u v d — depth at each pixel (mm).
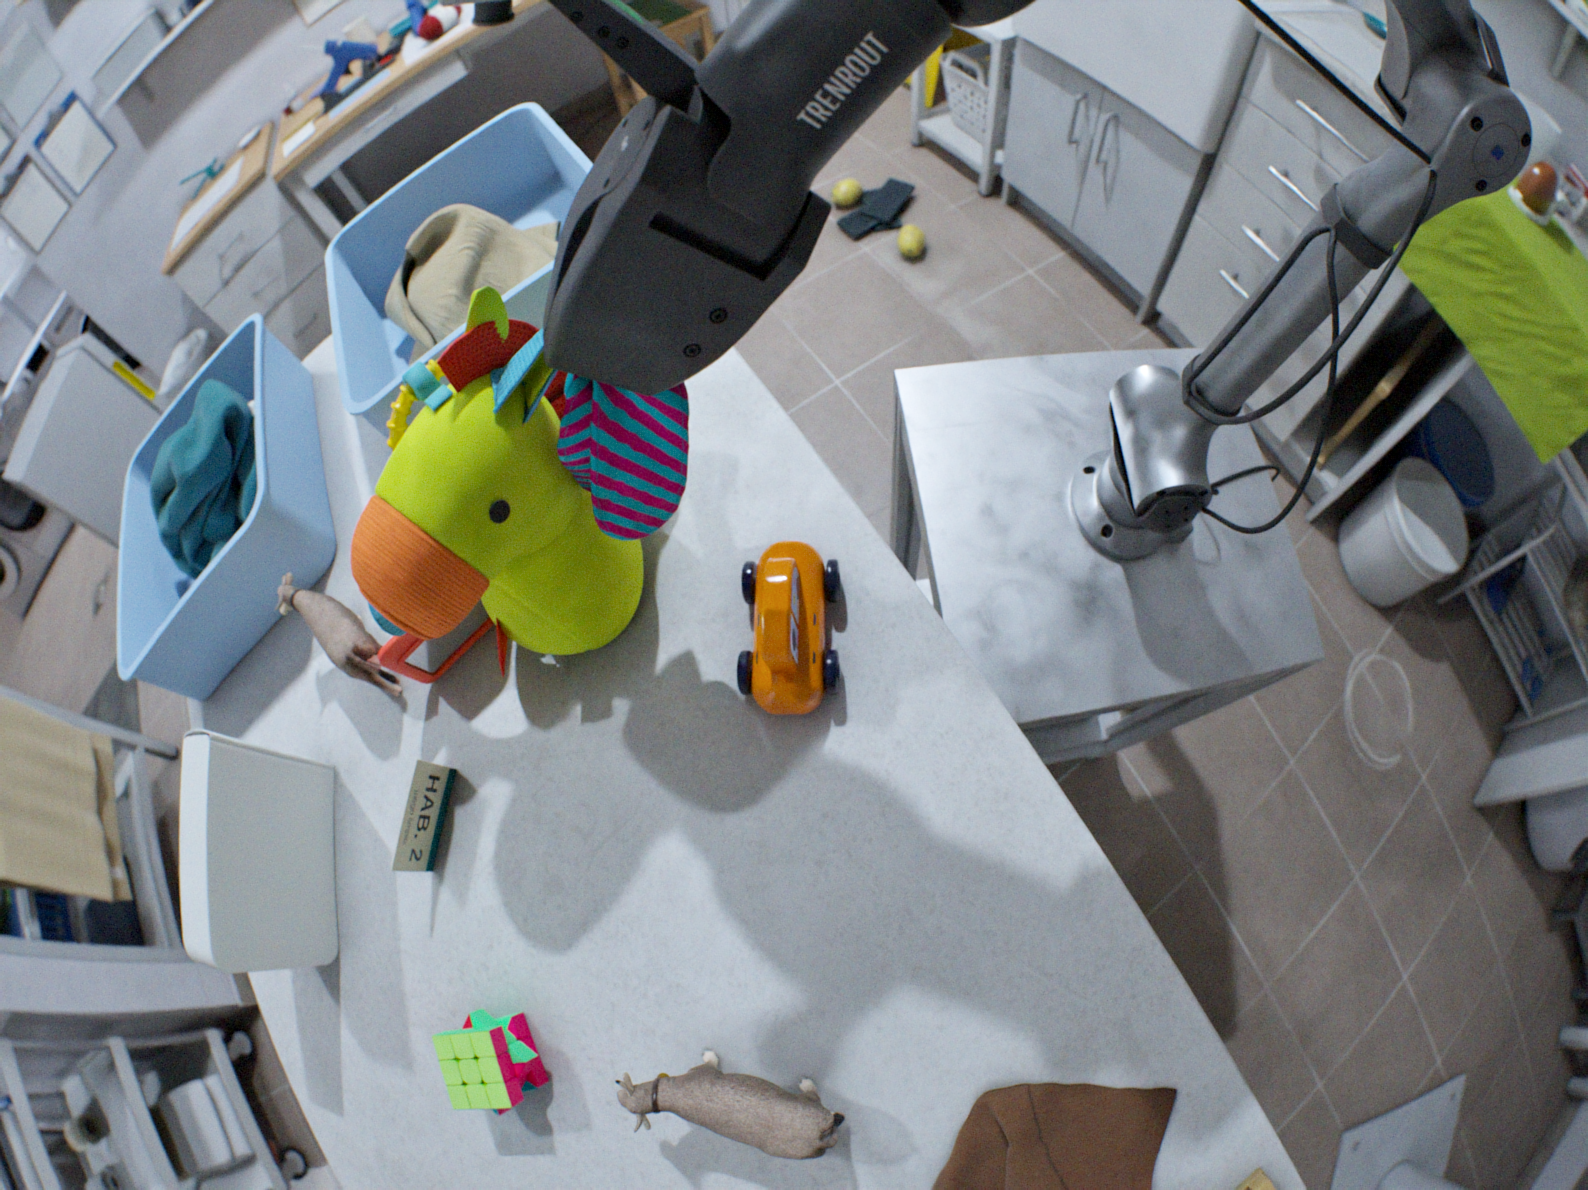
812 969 402
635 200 197
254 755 384
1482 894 915
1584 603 696
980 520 572
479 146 586
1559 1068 632
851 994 395
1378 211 203
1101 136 1119
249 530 433
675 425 340
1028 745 433
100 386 998
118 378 1067
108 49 522
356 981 420
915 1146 355
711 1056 381
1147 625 527
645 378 284
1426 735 1069
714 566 497
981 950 394
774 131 192
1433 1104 762
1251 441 569
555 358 259
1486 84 101
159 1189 530
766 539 499
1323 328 945
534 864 441
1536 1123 595
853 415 1457
